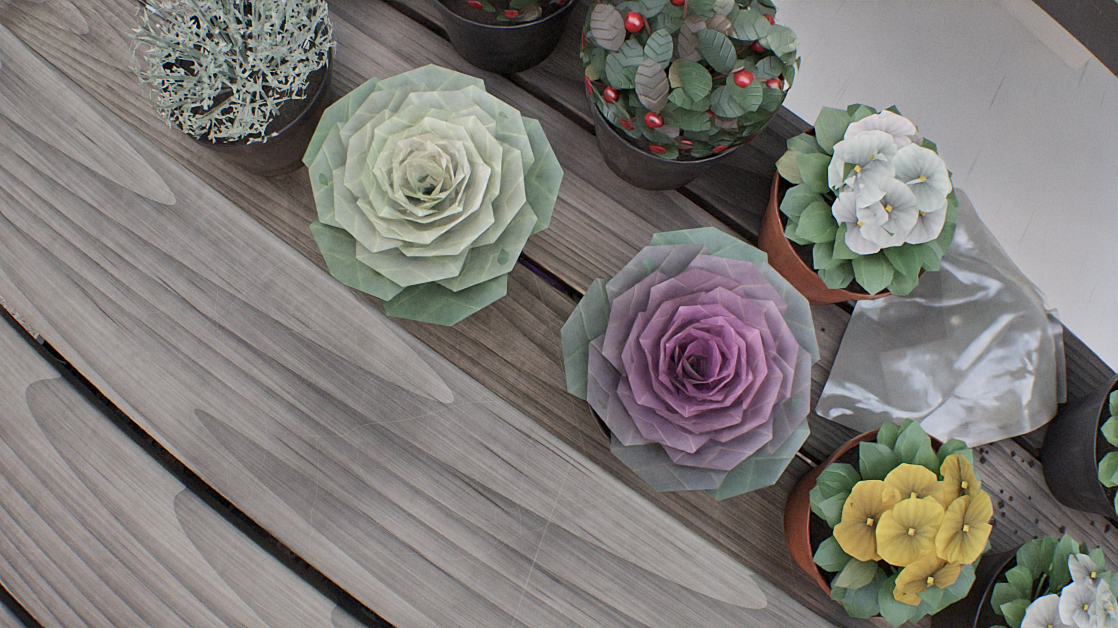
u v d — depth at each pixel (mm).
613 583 355
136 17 650
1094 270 884
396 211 487
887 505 464
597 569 356
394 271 484
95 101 378
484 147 492
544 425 614
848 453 538
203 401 359
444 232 496
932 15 922
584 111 651
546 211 500
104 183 371
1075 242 888
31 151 372
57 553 344
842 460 536
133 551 347
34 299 361
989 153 898
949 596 487
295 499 354
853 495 476
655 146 518
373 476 357
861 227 499
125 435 355
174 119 530
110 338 361
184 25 507
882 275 516
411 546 354
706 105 490
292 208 630
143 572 345
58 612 340
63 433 353
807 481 569
